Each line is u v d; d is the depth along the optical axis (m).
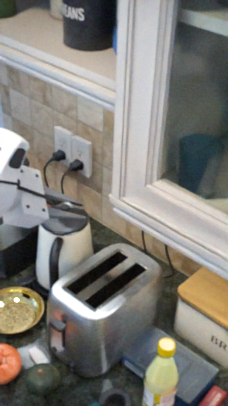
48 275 1.298
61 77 0.968
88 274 1.162
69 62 0.966
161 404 1.019
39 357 1.183
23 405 1.102
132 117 0.820
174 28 0.699
